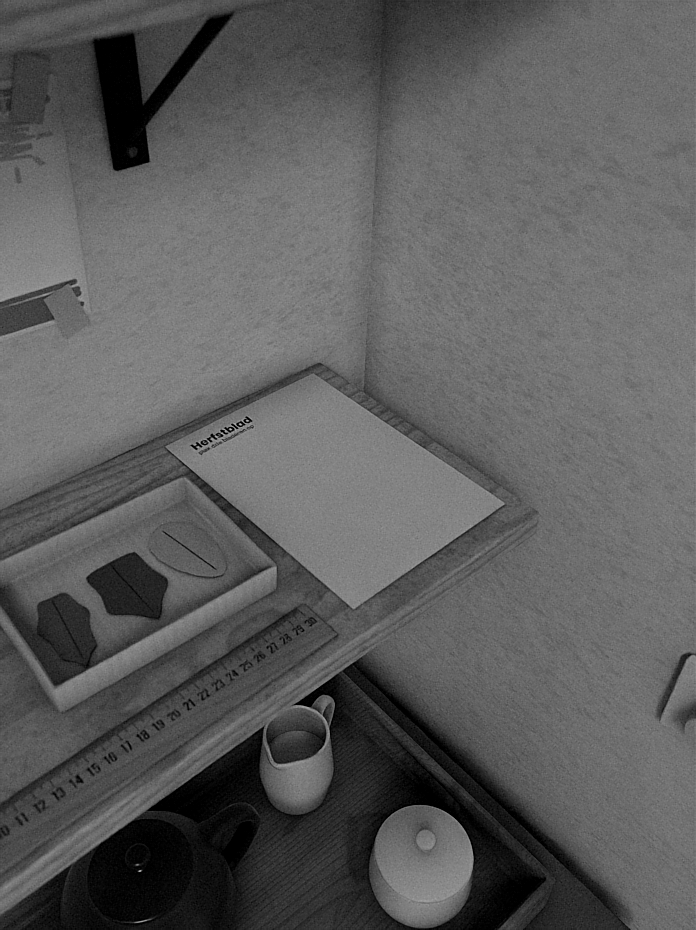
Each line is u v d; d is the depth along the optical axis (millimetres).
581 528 694
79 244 560
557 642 777
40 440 618
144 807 480
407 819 795
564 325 621
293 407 718
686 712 680
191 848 722
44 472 635
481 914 811
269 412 712
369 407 725
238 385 721
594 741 797
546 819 914
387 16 626
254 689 514
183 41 539
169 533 604
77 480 648
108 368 625
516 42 557
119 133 535
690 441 583
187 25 535
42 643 535
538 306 632
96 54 505
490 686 888
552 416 667
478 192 630
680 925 817
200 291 645
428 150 649
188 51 451
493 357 688
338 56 621
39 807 458
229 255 646
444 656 931
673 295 547
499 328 670
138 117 515
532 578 766
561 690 802
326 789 864
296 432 695
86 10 282
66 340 590
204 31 434
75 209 546
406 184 681
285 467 664
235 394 724
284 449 680
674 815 757
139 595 562
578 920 818
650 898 834
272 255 674
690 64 482
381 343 787
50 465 635
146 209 580
